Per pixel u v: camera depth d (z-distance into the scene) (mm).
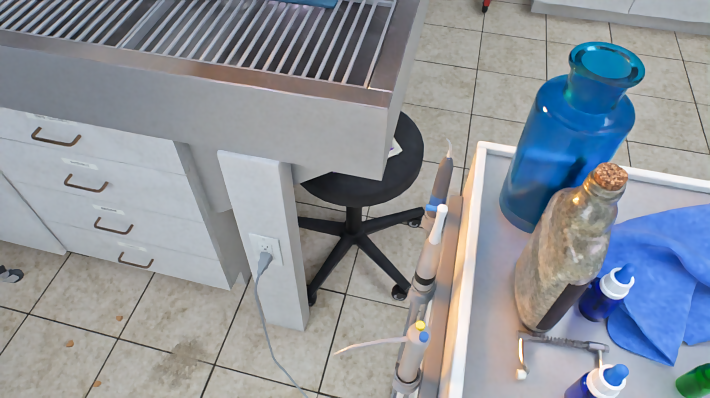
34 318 1488
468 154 1914
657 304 492
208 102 805
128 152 1014
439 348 545
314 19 1125
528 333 475
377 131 760
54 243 1458
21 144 1097
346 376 1382
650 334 464
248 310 1507
